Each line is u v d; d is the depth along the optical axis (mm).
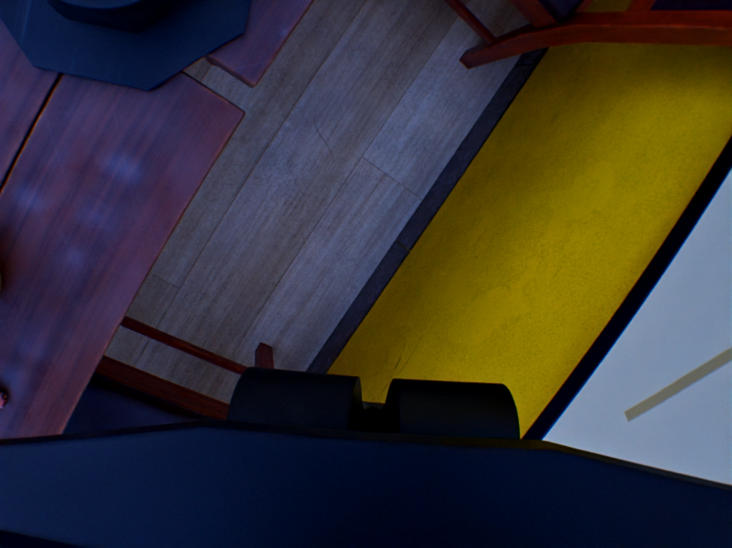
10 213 363
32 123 348
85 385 427
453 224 1100
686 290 544
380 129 1185
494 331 824
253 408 79
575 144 877
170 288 1174
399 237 1274
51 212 373
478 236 997
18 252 375
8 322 390
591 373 602
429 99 1190
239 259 1197
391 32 1112
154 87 362
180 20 344
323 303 1296
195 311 1210
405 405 79
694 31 564
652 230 650
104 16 287
